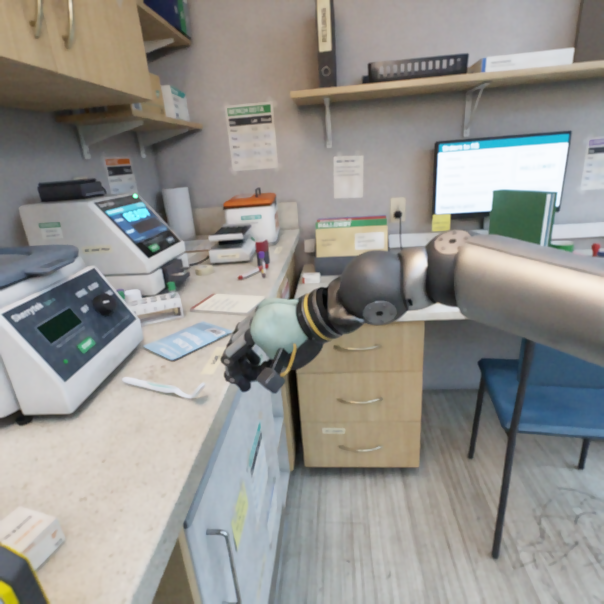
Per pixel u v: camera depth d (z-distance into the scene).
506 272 0.304
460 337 2.001
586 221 1.758
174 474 0.437
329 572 1.236
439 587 1.170
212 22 1.610
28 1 0.647
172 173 1.835
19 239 1.018
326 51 1.388
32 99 0.928
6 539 0.339
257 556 0.880
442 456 1.661
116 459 0.467
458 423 1.849
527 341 0.969
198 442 0.484
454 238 0.357
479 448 1.688
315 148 1.745
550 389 1.243
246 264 1.294
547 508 1.392
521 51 1.558
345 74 1.636
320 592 1.181
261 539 0.927
